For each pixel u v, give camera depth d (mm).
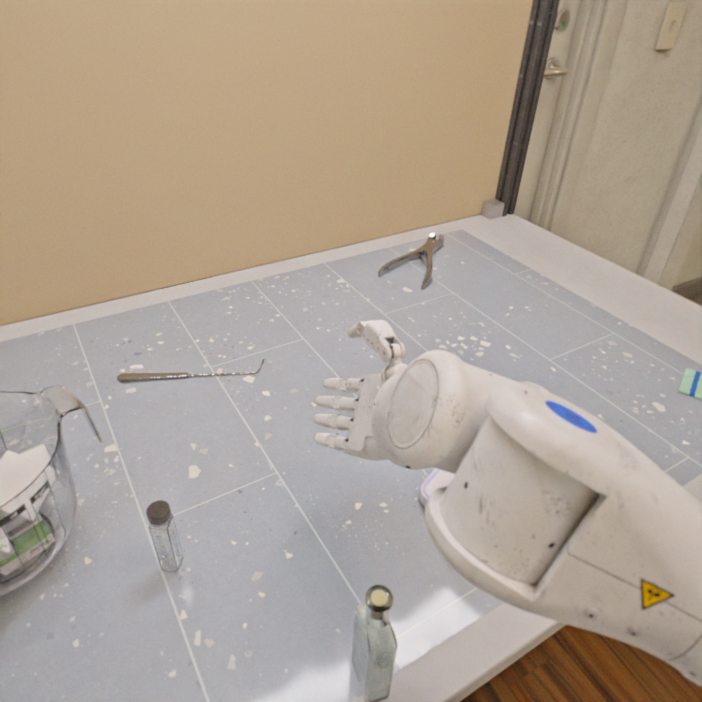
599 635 1265
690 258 2360
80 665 504
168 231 1001
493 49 1162
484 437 301
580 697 1158
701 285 2519
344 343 925
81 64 804
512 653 526
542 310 1031
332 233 1192
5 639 520
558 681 1182
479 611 557
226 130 961
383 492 674
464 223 1349
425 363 356
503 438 286
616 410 810
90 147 866
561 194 1721
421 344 930
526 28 1178
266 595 563
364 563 596
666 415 805
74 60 797
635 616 265
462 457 339
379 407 407
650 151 1848
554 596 274
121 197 929
